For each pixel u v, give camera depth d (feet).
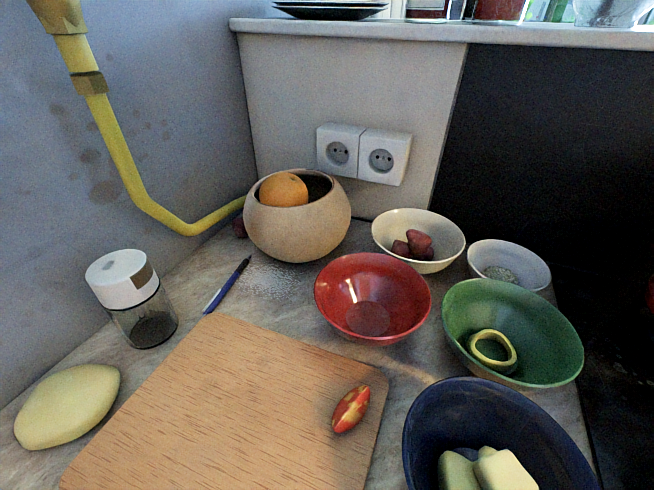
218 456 0.859
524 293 1.199
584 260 1.549
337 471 0.835
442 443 0.906
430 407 0.900
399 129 1.526
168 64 1.266
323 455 0.864
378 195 1.789
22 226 0.947
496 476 0.710
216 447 0.876
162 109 1.291
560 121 1.260
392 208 1.804
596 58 1.113
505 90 1.271
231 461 0.850
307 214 1.292
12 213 0.917
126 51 1.102
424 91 1.387
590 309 1.351
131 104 1.166
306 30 1.385
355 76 1.463
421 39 1.245
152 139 1.282
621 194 1.325
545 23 1.563
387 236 1.654
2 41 0.810
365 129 1.560
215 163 1.665
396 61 1.361
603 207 1.380
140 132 1.226
